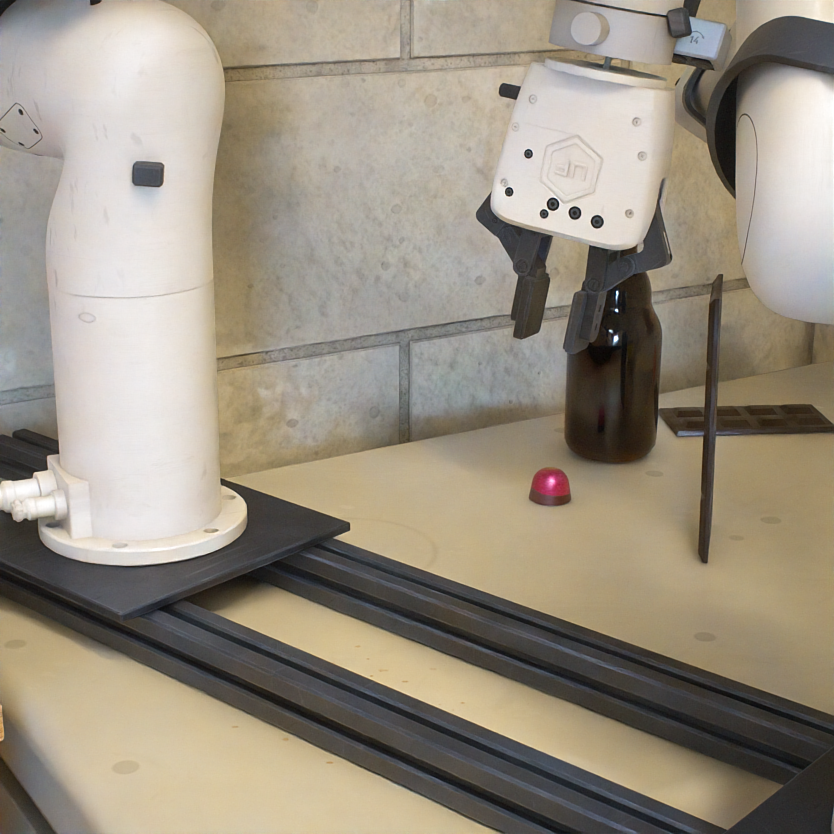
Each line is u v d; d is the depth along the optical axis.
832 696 0.852
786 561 1.025
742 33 0.590
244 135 1.226
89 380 0.905
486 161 1.349
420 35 1.283
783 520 1.093
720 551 1.041
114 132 0.850
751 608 0.957
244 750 0.795
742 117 0.574
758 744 0.773
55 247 0.894
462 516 1.097
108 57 0.841
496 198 0.992
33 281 1.168
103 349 0.897
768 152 0.543
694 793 0.765
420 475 1.175
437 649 0.901
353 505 1.116
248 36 1.205
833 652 0.902
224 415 1.282
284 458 1.323
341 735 0.785
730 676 0.873
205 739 0.805
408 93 1.292
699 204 1.488
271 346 1.288
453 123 1.322
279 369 1.297
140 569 0.916
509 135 0.982
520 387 1.434
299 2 1.220
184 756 0.789
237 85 1.211
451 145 1.327
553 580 0.995
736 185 0.579
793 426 1.273
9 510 0.945
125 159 0.858
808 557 1.032
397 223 1.319
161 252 0.885
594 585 0.988
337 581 0.942
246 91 1.217
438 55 1.297
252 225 1.250
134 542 0.928
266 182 1.246
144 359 0.900
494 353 1.408
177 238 0.889
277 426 1.311
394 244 1.323
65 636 0.916
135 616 0.868
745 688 0.795
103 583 0.897
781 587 0.987
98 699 0.844
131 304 0.889
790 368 1.454
